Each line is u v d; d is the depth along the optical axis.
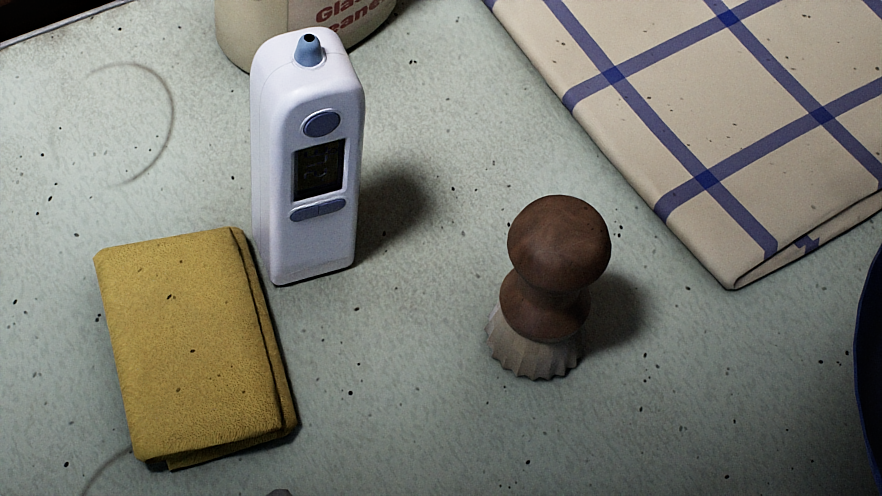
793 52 0.793
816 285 0.734
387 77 0.779
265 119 0.623
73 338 0.688
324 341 0.698
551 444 0.680
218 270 0.687
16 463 0.656
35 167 0.734
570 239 0.632
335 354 0.695
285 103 0.607
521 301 0.667
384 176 0.747
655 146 0.755
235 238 0.706
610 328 0.713
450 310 0.711
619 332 0.712
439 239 0.731
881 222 0.756
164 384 0.656
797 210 0.742
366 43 0.789
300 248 0.688
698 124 0.764
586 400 0.692
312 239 0.686
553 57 0.779
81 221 0.720
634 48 0.786
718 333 0.716
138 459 0.648
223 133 0.753
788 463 0.684
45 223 0.718
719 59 0.787
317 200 0.664
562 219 0.636
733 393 0.700
